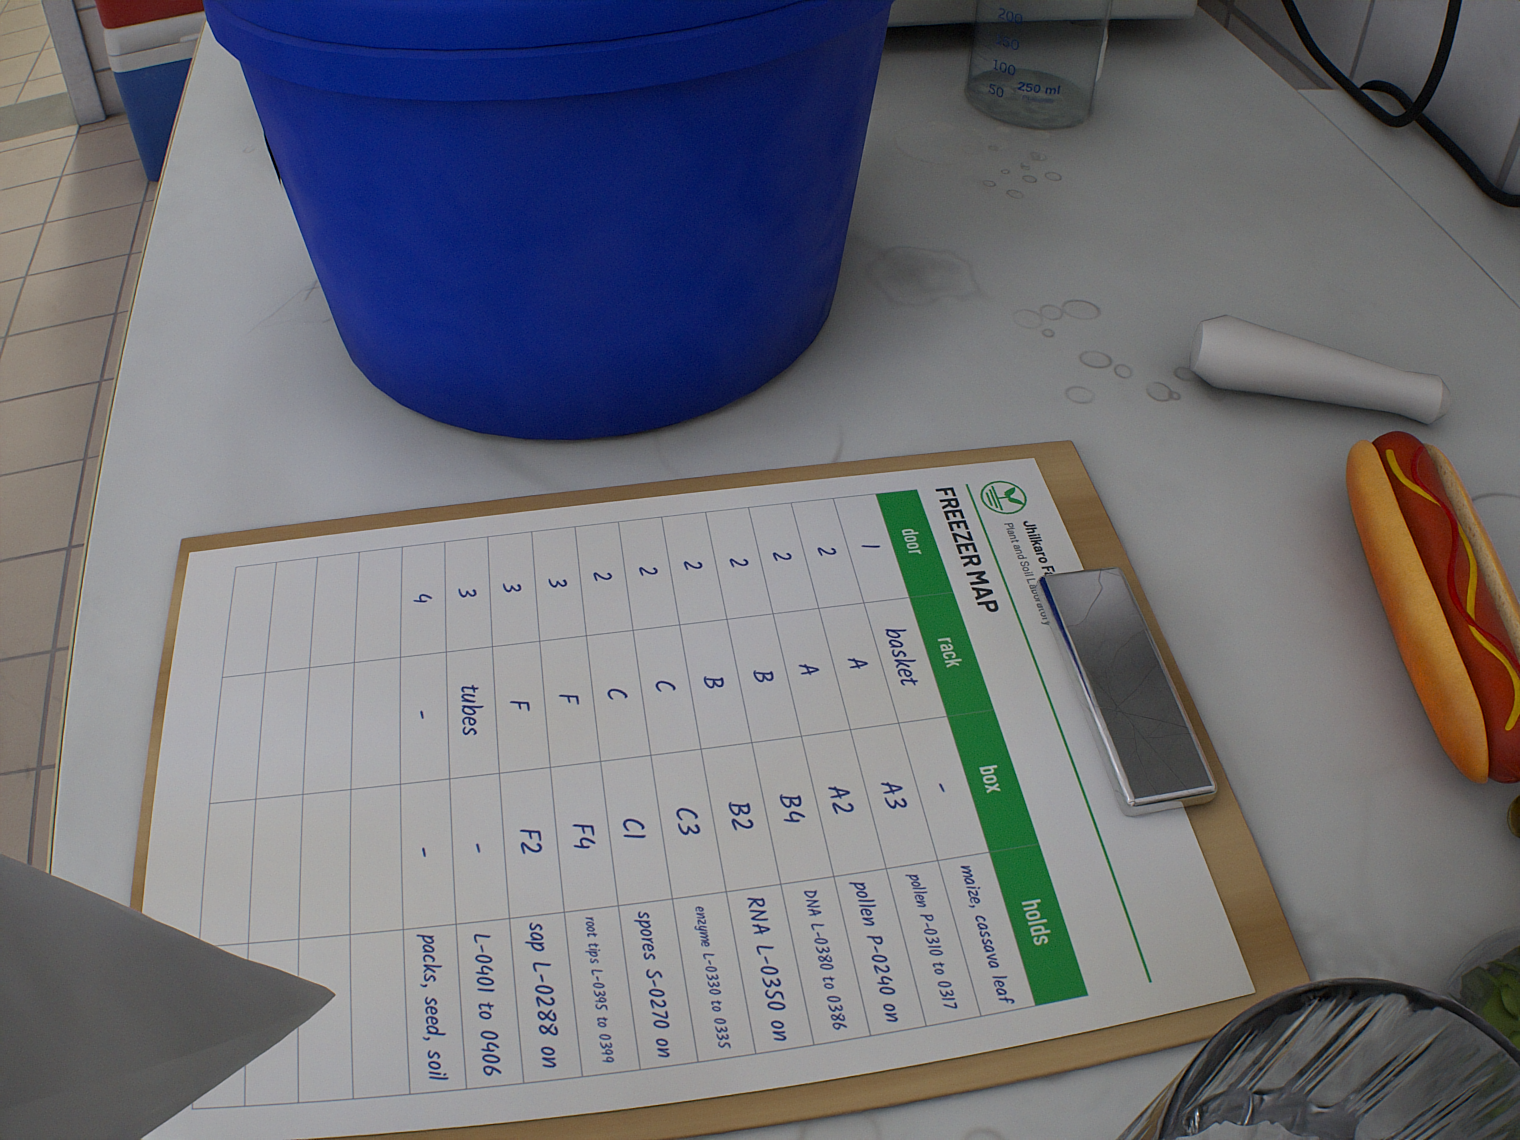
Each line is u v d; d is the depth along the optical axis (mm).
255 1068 304
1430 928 338
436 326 422
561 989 324
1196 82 680
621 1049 313
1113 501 451
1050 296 532
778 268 436
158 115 2182
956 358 502
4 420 1825
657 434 470
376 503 445
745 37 342
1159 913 340
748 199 400
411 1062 308
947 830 358
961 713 385
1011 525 437
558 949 331
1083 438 473
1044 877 348
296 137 381
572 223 381
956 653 400
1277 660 404
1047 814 361
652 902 342
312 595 411
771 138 386
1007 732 380
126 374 494
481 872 346
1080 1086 311
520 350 424
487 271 395
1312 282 549
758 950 333
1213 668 402
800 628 405
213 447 464
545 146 356
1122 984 326
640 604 411
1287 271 553
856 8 364
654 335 427
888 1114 306
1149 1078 312
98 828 354
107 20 2022
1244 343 472
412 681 389
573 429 456
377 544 426
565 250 389
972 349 506
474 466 457
